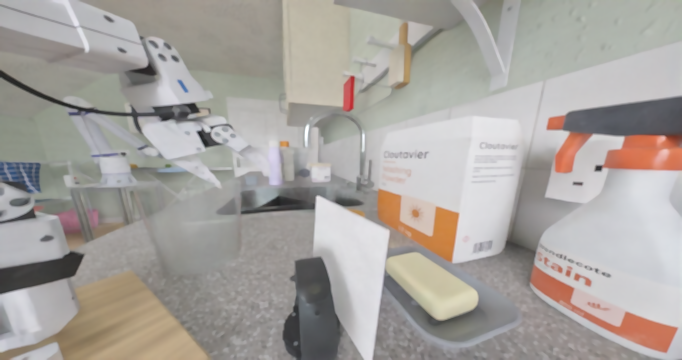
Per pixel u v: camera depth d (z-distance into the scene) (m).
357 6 0.329
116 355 0.117
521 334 0.145
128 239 0.304
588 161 0.197
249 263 0.238
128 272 0.200
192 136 0.182
